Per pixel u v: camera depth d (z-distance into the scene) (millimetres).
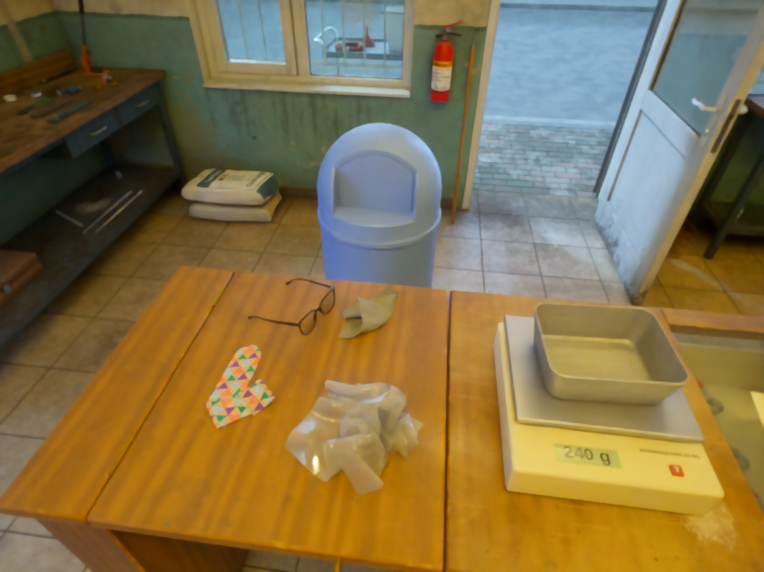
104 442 792
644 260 2341
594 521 697
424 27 2528
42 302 2107
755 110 2385
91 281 2561
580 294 2514
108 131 2425
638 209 2492
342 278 1723
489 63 2601
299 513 702
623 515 705
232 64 2870
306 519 695
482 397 871
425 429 817
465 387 889
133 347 961
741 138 2598
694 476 673
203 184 2927
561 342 843
